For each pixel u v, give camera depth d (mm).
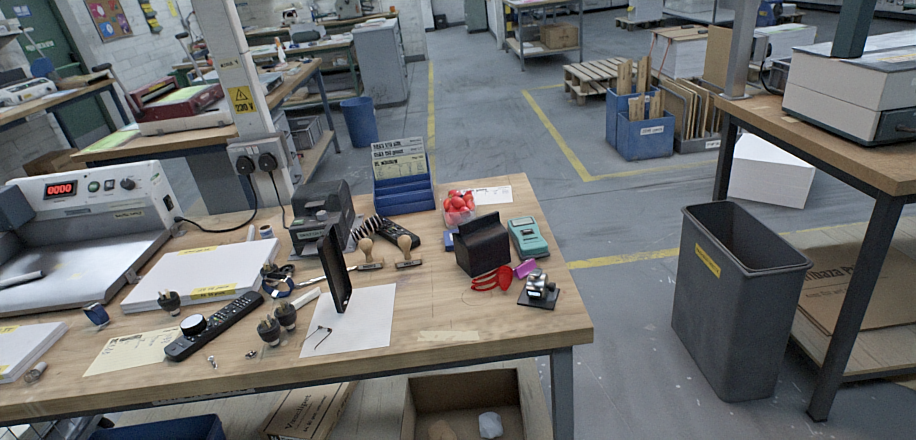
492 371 1393
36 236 1328
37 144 4346
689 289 1752
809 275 1789
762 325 1458
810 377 1670
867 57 1244
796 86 1443
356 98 4524
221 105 2512
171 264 1176
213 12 1224
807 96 1404
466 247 979
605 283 2269
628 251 2474
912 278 1707
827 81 1323
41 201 1303
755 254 1623
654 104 3306
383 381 1616
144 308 1056
